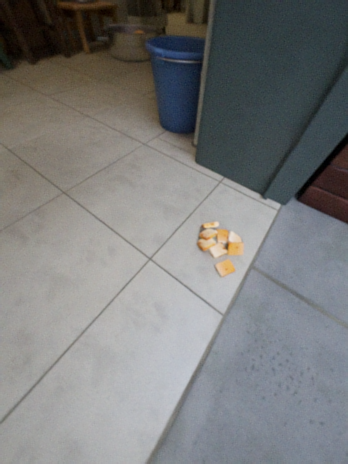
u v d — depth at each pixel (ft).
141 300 1.076
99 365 0.889
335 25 0.819
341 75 0.880
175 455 0.732
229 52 1.117
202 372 0.891
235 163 1.614
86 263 1.196
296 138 1.202
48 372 0.865
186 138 2.203
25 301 1.043
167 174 1.781
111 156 1.911
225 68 1.185
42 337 0.945
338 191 1.386
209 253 1.284
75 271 1.161
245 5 0.946
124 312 1.034
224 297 1.110
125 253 1.253
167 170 1.818
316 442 0.771
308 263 1.275
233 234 1.314
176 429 0.774
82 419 0.779
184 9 11.749
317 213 1.566
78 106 2.581
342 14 0.789
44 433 0.750
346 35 0.818
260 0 0.904
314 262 1.282
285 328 1.024
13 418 0.771
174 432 0.769
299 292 1.150
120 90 3.014
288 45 0.947
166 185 1.685
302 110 1.087
